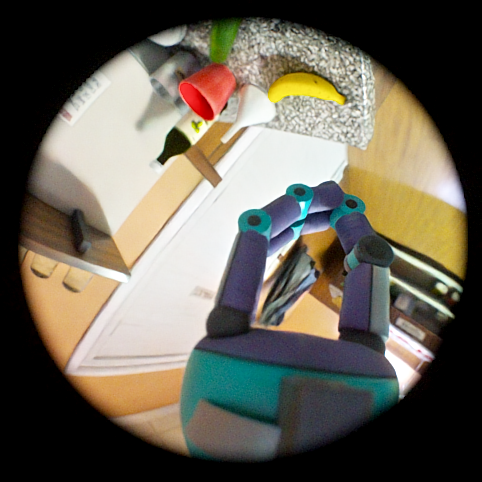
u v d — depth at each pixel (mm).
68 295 617
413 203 1462
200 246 966
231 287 67
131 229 678
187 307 1134
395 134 1102
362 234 88
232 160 808
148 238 741
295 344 55
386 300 71
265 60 316
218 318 62
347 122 325
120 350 928
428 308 1757
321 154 1312
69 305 634
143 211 677
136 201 612
